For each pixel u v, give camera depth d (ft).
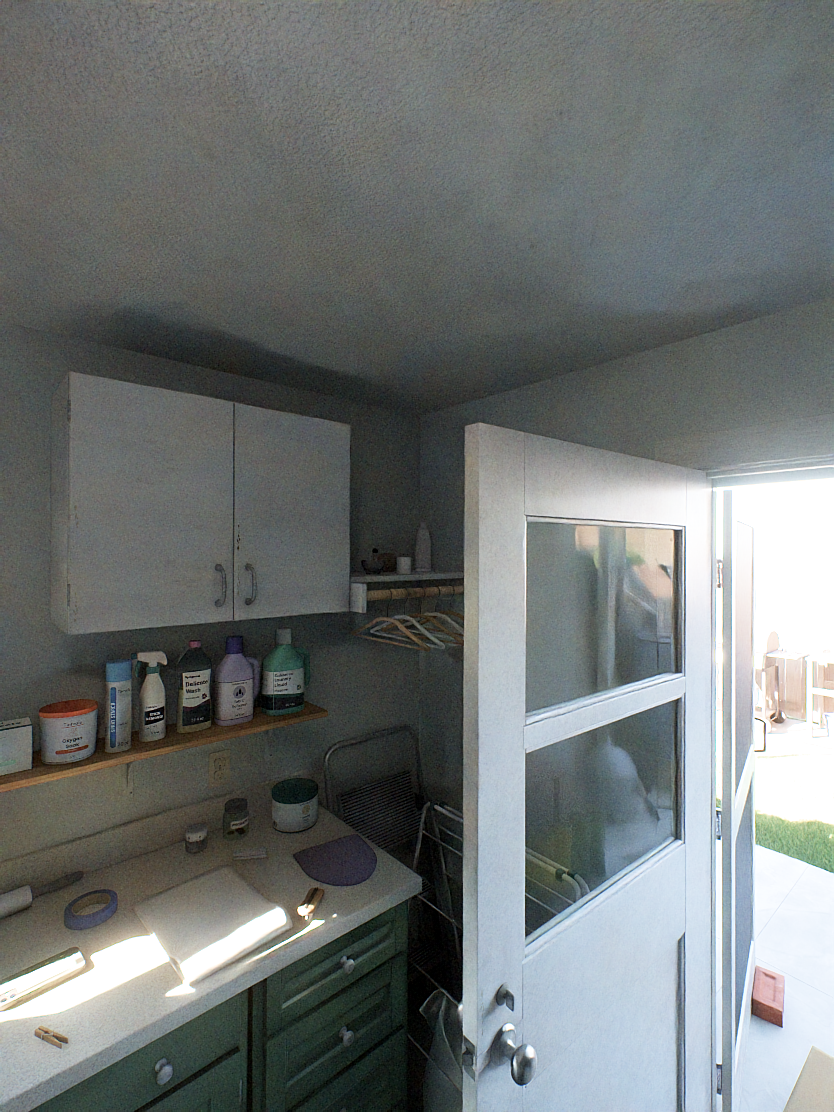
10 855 4.543
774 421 4.278
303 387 6.255
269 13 1.908
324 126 2.409
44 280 3.801
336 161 2.623
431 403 6.912
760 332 4.355
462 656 6.910
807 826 11.503
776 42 2.013
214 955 3.775
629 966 3.843
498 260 3.507
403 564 6.212
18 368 4.566
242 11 1.901
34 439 4.639
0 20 1.943
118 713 4.615
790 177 2.731
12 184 2.807
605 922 3.648
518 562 3.073
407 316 4.348
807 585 18.568
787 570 19.013
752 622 7.202
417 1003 6.998
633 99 2.262
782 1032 6.621
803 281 3.776
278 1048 4.022
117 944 3.992
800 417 4.147
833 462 4.088
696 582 4.507
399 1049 4.791
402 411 7.315
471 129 2.422
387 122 2.385
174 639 5.397
